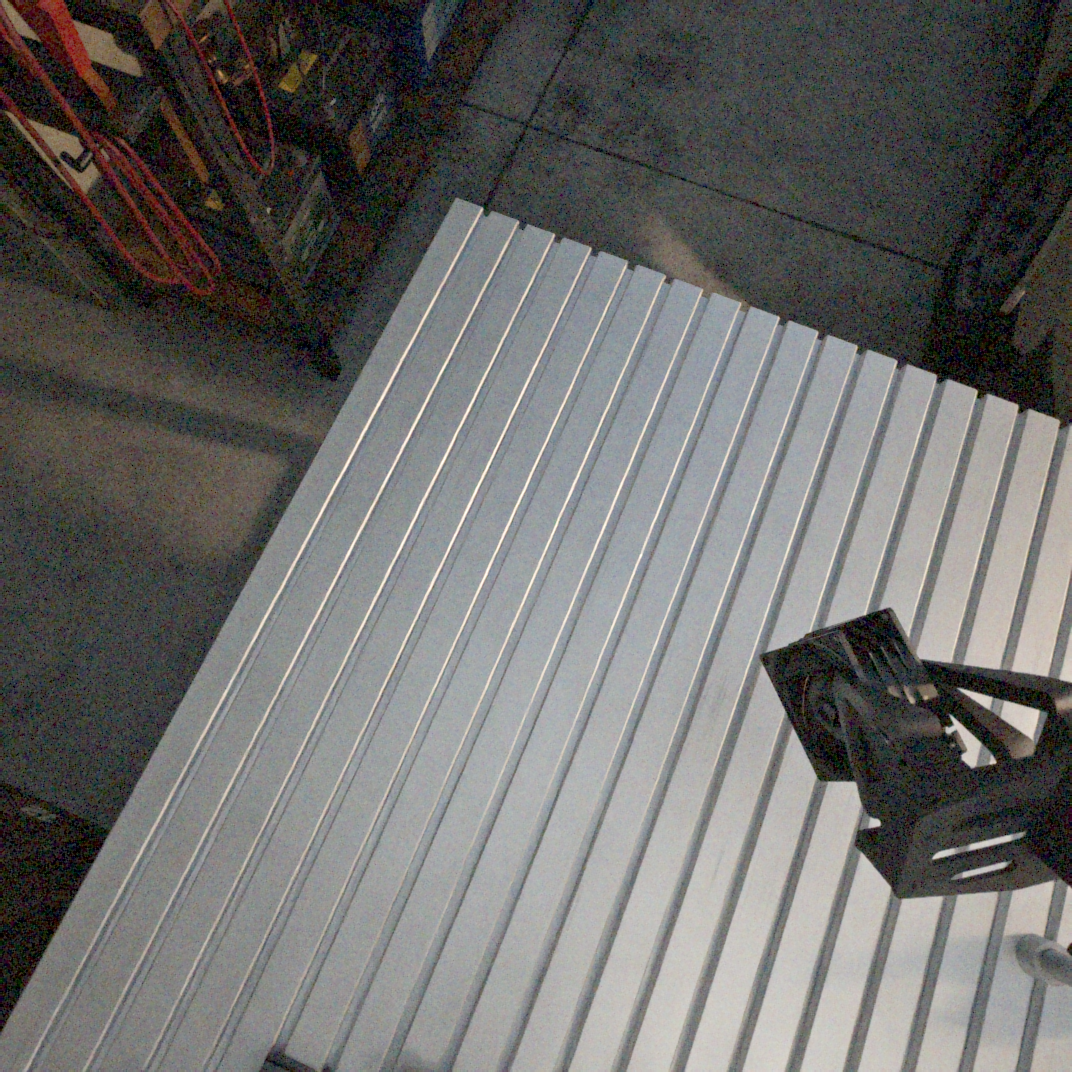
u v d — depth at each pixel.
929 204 1.722
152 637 1.421
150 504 1.495
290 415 1.553
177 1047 0.522
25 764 1.355
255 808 0.566
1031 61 1.844
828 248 1.685
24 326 1.601
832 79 1.819
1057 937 0.550
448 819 0.566
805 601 0.617
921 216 1.712
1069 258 1.051
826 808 0.572
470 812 0.568
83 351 1.587
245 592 0.612
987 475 0.650
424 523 0.631
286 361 1.587
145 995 0.531
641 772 0.578
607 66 1.820
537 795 0.572
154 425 1.542
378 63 1.404
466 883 0.565
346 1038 0.536
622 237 1.685
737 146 1.759
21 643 1.415
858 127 1.780
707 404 0.678
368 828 0.564
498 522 0.632
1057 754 0.292
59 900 1.265
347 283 1.470
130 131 0.853
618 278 0.700
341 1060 0.522
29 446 1.525
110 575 1.454
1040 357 1.040
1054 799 0.268
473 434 0.654
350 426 0.654
